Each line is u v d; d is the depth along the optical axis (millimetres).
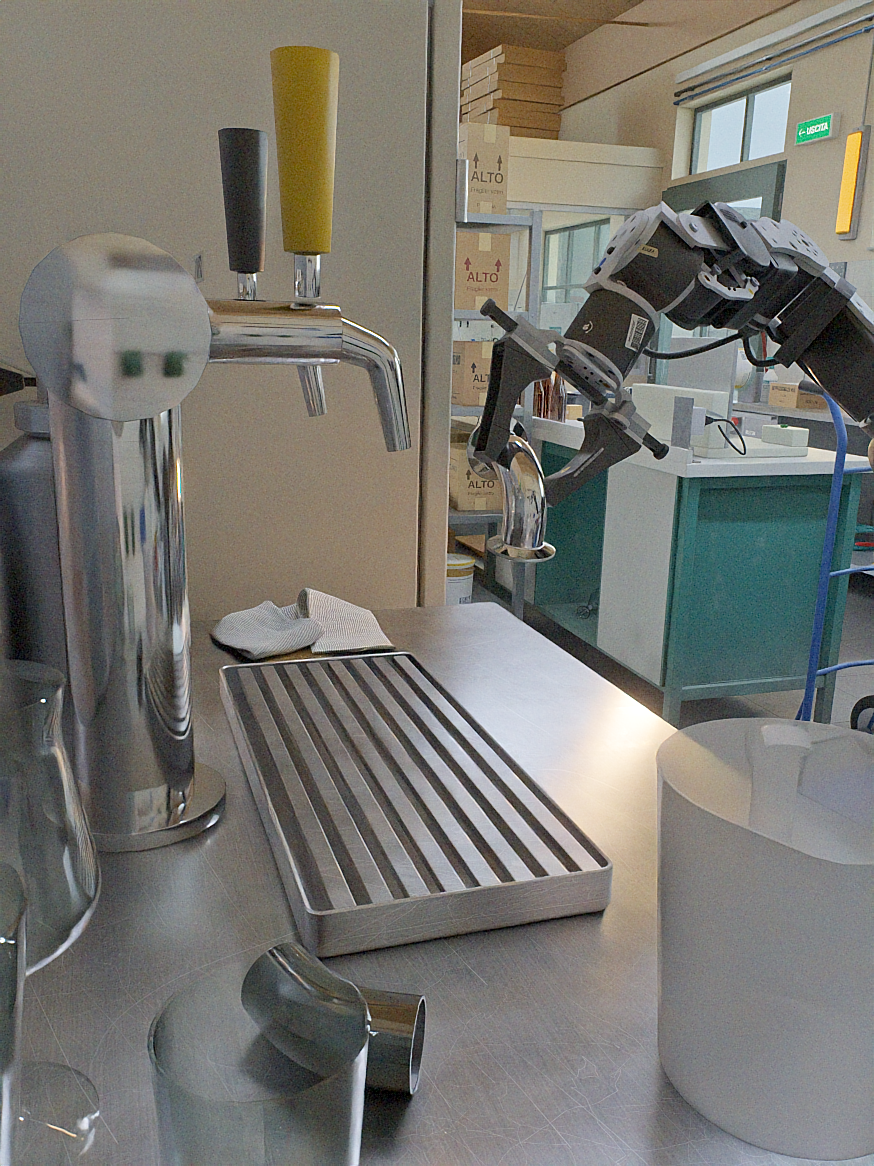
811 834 481
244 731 735
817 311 902
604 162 7656
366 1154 400
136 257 438
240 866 606
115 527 591
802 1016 378
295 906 541
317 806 675
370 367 536
